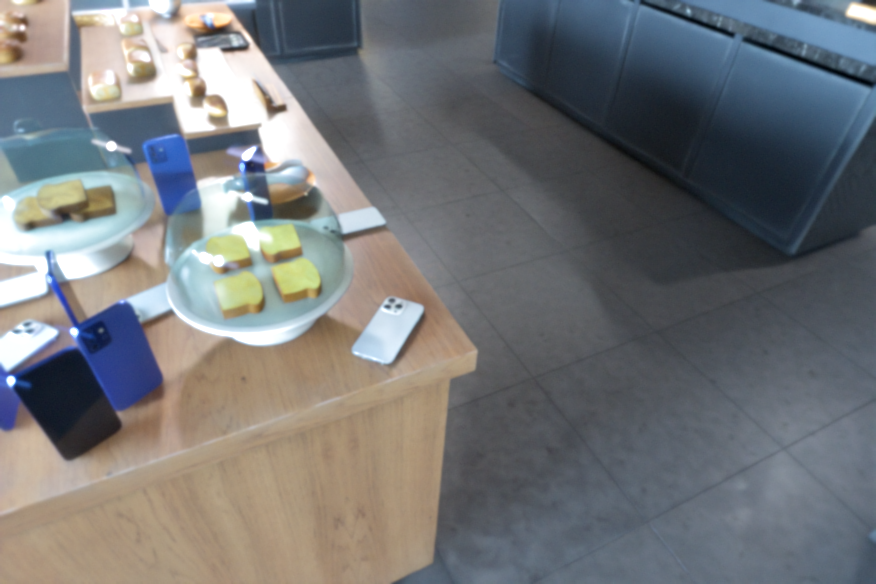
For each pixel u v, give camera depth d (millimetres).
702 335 2219
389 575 1367
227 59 1856
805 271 2570
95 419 705
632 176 3205
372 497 1087
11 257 876
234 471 846
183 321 908
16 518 669
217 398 792
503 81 4293
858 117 2182
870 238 2804
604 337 2189
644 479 1719
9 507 659
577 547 1549
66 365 640
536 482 1697
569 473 1725
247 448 780
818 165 2369
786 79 2396
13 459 707
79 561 815
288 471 908
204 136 1327
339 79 4193
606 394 1970
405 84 4167
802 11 2242
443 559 1510
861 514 1657
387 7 5811
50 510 685
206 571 985
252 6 2508
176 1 2163
